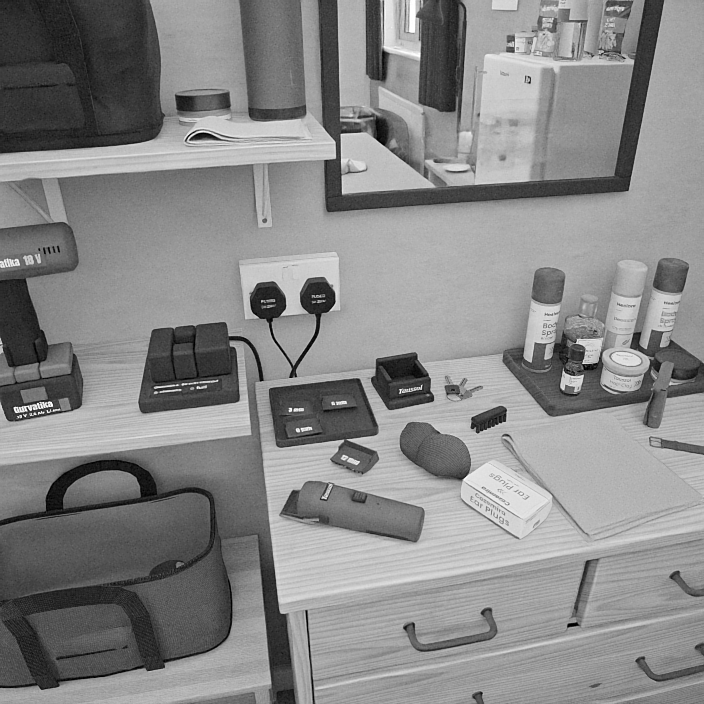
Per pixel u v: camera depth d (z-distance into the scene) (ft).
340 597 2.143
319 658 2.373
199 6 2.487
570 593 2.474
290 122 2.306
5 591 3.332
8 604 2.541
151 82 2.156
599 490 2.511
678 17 2.859
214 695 2.966
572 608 2.640
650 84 2.994
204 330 2.740
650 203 3.314
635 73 2.908
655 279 3.241
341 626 2.303
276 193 2.917
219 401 2.585
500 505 2.323
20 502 3.489
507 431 2.896
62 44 1.902
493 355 3.506
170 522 3.430
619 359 3.092
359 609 2.274
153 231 2.895
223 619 3.080
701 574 2.592
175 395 2.542
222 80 2.638
